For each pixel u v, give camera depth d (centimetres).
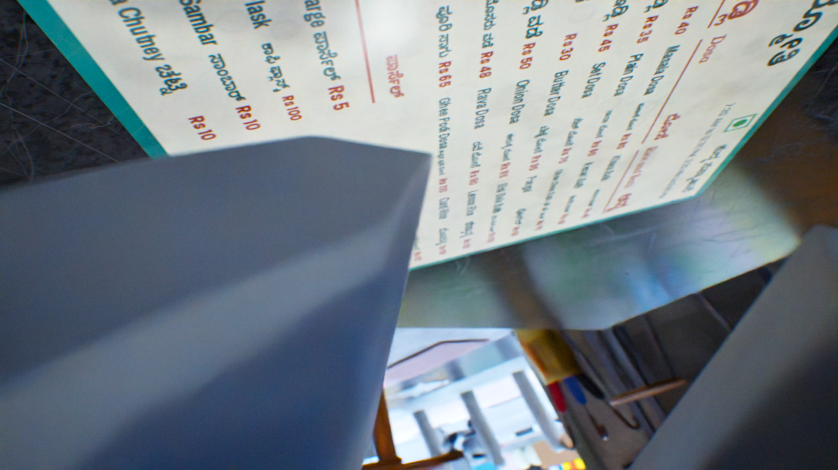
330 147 5.9
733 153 28.9
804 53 22.1
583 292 46.0
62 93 14.4
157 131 16.4
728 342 7.0
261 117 17.0
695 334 317.9
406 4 14.7
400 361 362.9
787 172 33.8
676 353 321.5
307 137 6.2
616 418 333.2
